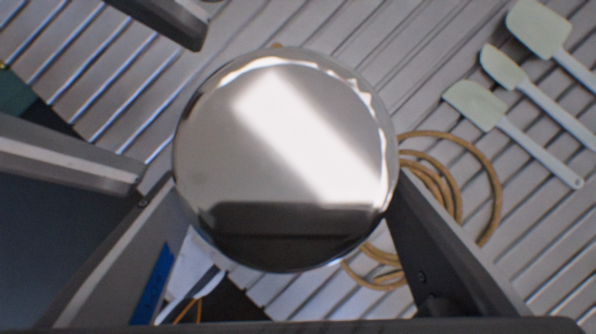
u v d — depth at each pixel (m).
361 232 0.080
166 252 0.077
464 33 0.330
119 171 0.068
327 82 0.078
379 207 0.080
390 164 0.079
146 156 0.337
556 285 0.353
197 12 0.069
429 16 0.328
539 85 0.335
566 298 0.357
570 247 0.349
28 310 1.179
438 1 0.327
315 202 0.080
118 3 0.071
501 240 0.348
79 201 1.148
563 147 0.341
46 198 1.146
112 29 0.327
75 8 0.325
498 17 0.329
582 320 0.357
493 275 0.052
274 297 0.362
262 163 0.080
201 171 0.080
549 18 0.314
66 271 1.169
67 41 0.329
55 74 0.330
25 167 0.058
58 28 0.326
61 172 0.062
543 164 0.339
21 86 1.018
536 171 0.342
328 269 0.349
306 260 0.081
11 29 0.326
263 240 0.081
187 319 1.188
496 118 0.327
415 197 0.077
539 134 0.339
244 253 0.081
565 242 0.349
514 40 0.331
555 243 0.350
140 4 0.064
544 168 0.342
